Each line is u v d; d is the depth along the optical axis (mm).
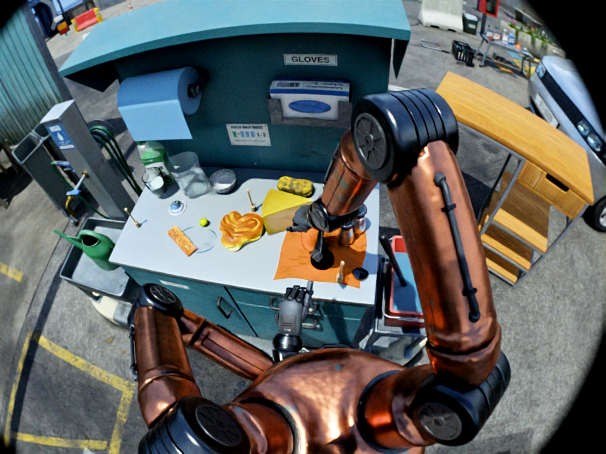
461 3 3774
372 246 961
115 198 1562
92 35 696
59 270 2223
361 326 1582
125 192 1644
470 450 1161
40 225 2582
